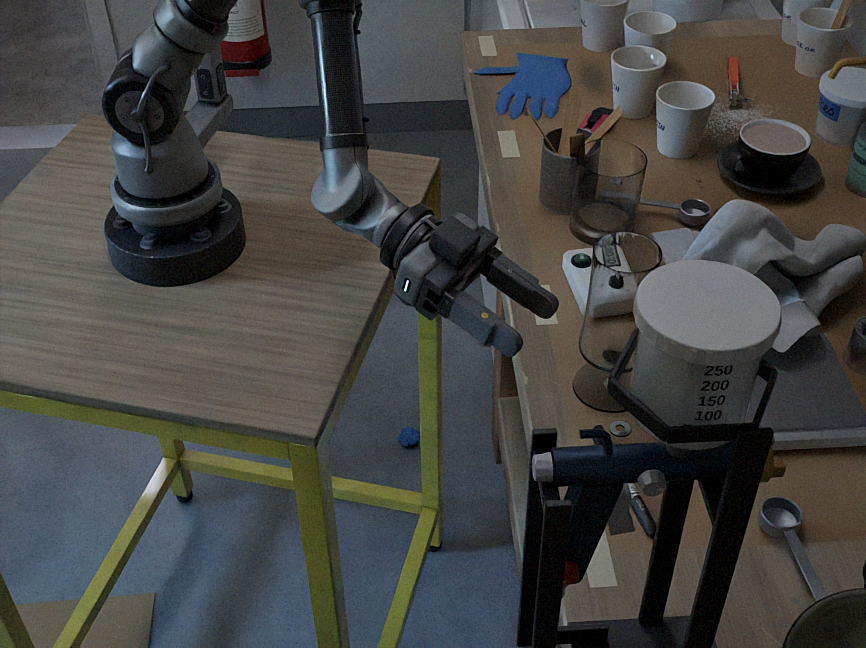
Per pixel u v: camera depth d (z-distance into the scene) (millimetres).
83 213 1411
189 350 1203
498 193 1390
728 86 1578
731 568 690
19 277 1309
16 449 2278
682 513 801
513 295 1019
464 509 2137
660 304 605
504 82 1616
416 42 3056
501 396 2094
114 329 1233
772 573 935
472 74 1637
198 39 1129
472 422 2319
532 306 1013
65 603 1978
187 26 1117
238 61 2881
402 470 2218
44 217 1406
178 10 1119
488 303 2453
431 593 1987
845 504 992
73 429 2320
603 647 878
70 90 3476
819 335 1125
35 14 3917
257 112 3175
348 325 1232
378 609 1963
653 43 1562
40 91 3474
